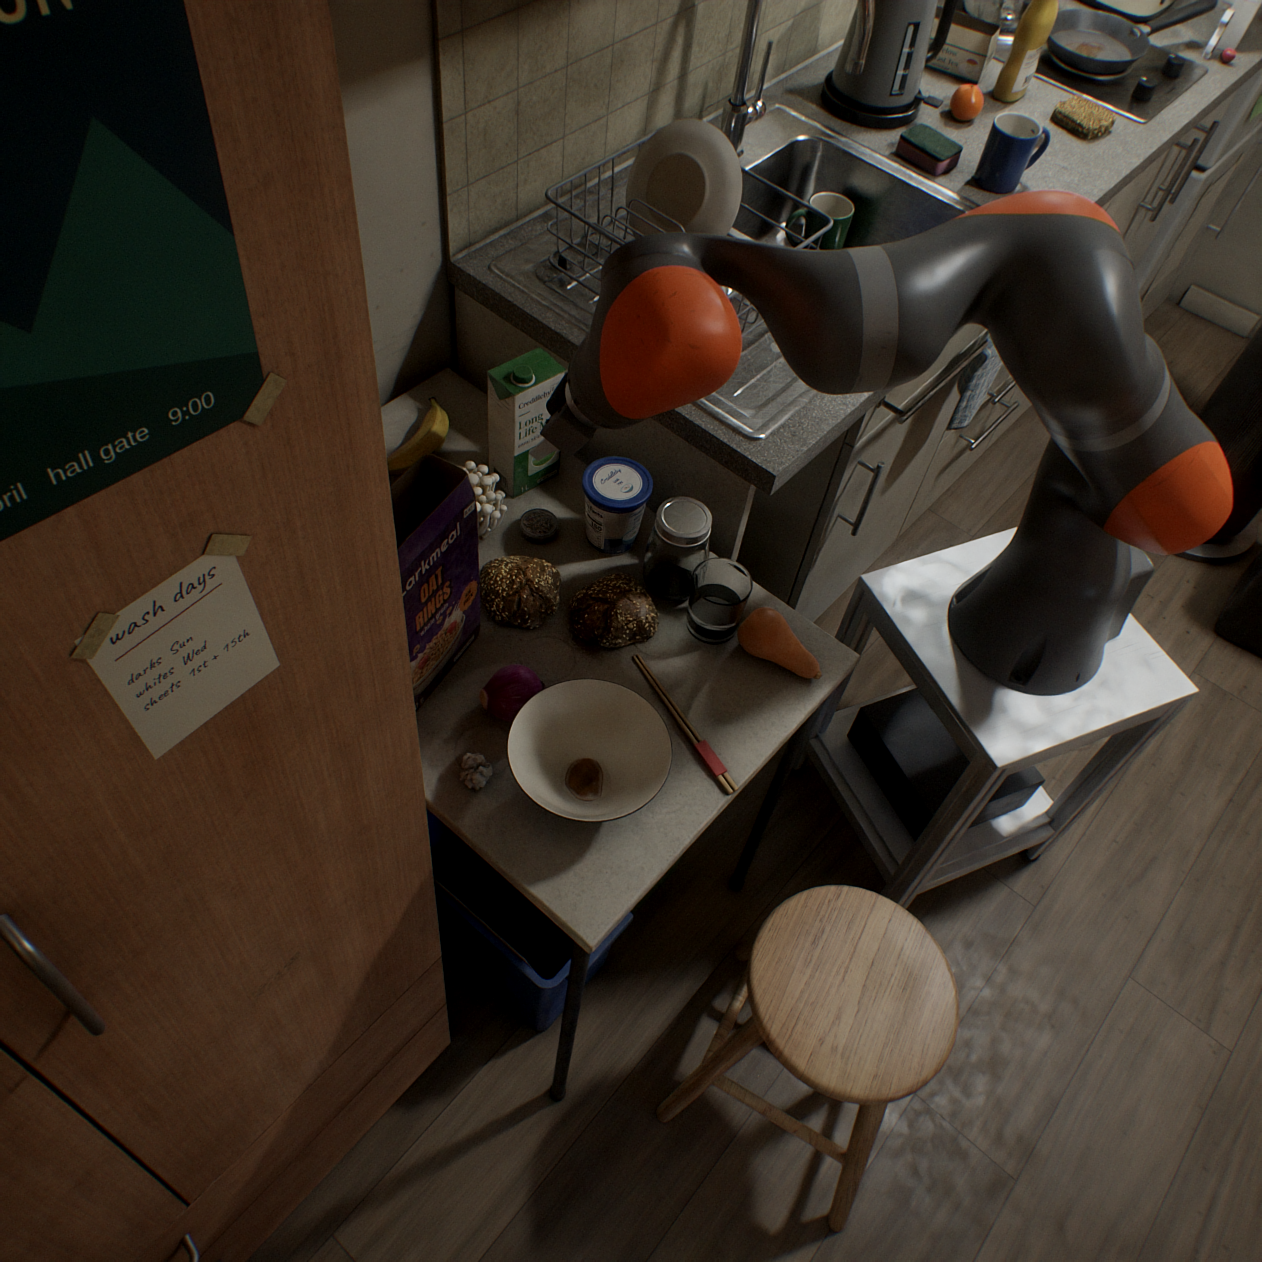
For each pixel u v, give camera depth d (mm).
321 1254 1626
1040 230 1038
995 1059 1898
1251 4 2168
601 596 1409
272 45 487
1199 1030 1972
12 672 579
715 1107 1799
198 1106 1105
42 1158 918
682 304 972
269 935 1001
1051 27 1961
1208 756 2332
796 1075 1416
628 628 1409
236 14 467
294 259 563
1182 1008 1992
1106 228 1042
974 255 1035
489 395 1449
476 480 1445
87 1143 965
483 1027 1835
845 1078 1407
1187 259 3106
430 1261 1633
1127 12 2261
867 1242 1710
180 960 900
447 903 1654
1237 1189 1822
